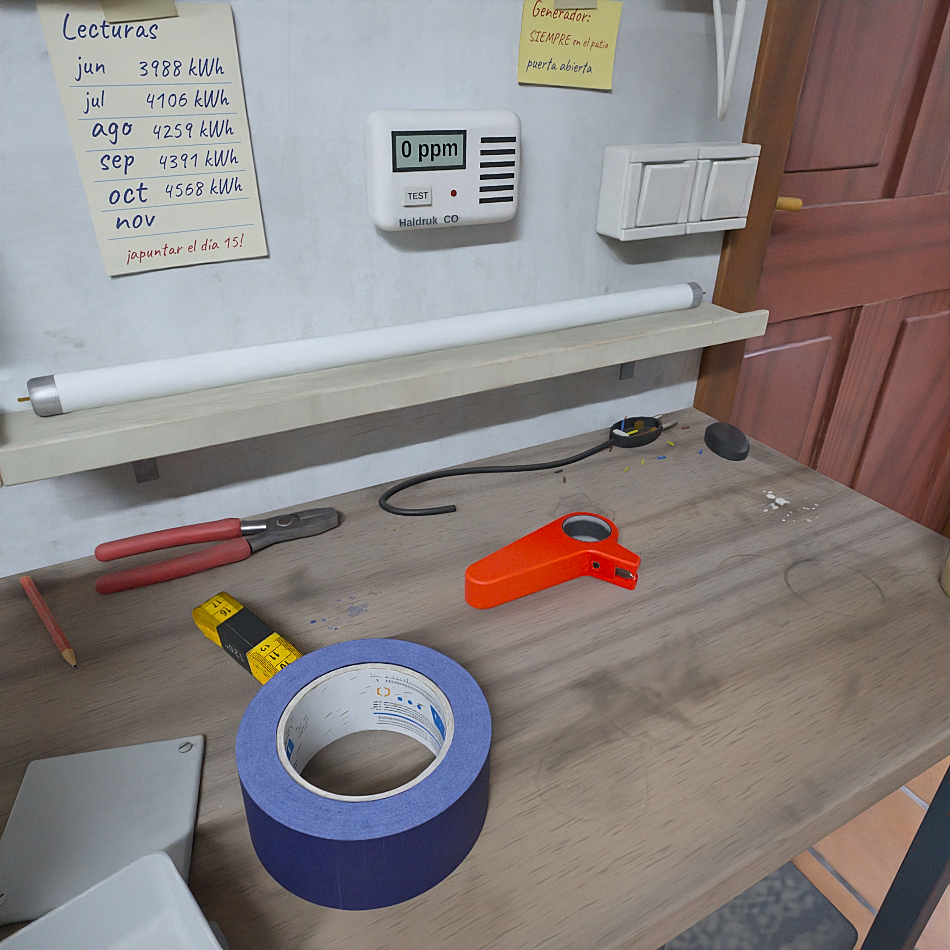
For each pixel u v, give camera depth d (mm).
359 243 560
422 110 517
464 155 535
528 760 397
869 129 1017
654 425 755
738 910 693
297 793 318
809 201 1031
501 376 574
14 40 413
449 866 335
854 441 1346
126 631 477
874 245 1126
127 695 430
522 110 579
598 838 359
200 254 505
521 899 332
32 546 538
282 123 498
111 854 339
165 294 508
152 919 316
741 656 472
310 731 382
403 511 602
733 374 828
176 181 479
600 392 754
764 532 598
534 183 612
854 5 909
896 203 1108
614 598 519
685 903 334
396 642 401
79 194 458
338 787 380
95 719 414
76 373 488
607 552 522
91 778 374
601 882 340
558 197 629
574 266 669
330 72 499
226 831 357
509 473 672
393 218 530
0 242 449
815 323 1158
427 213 541
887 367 1316
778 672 460
